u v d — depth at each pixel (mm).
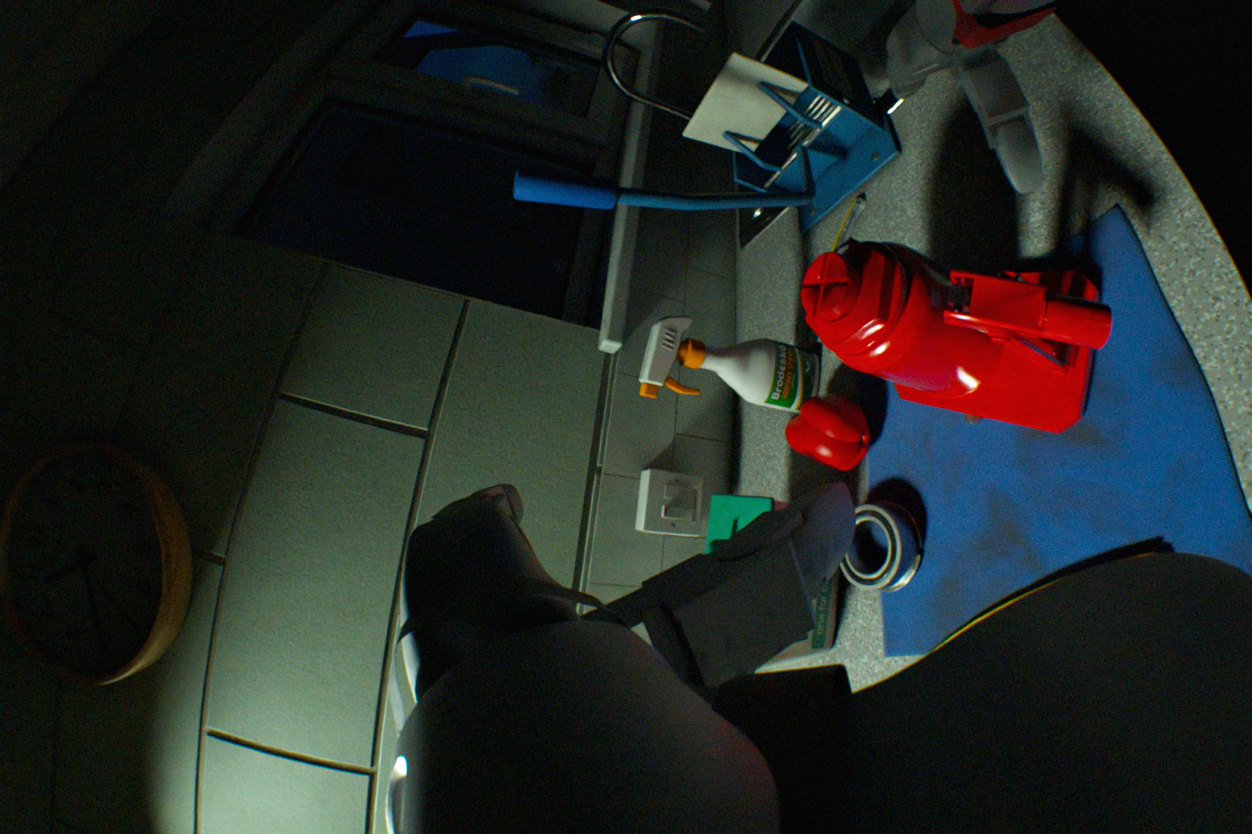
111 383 372
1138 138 186
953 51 181
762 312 675
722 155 918
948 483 304
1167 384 159
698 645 82
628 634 60
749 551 97
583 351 640
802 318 571
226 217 609
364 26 877
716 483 625
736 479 622
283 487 431
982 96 186
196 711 281
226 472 407
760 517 117
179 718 268
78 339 363
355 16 837
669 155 856
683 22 633
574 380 619
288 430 457
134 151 473
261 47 631
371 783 327
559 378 612
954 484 298
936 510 307
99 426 348
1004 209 302
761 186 595
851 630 344
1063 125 248
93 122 449
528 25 1036
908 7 440
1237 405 116
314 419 474
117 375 379
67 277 377
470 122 874
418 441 514
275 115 697
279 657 352
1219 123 445
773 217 699
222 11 626
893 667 285
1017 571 222
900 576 302
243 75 597
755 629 86
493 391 573
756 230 747
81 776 170
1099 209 218
